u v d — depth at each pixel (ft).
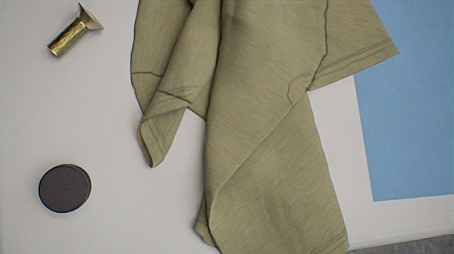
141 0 1.330
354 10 1.344
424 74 1.316
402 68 1.319
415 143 1.275
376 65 1.319
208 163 1.191
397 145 1.273
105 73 1.301
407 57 1.326
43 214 1.220
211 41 1.254
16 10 1.335
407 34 1.340
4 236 1.207
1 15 1.331
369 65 1.311
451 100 1.302
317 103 1.295
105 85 1.294
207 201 1.166
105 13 1.338
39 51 1.311
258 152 1.213
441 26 1.347
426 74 1.316
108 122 1.273
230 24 1.221
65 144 1.259
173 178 1.245
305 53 1.301
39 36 1.320
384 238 1.227
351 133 1.279
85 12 1.232
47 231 1.211
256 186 1.196
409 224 1.231
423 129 1.284
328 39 1.326
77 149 1.256
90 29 1.327
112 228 1.216
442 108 1.297
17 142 1.257
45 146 1.256
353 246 1.228
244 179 1.200
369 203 1.241
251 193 1.200
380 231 1.226
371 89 1.305
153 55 1.307
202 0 1.254
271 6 1.242
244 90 1.233
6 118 1.270
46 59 1.307
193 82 1.212
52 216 1.219
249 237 1.195
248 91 1.234
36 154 1.252
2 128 1.264
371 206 1.239
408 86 1.308
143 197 1.233
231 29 1.219
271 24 1.236
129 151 1.258
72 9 1.339
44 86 1.291
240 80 1.227
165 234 1.215
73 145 1.258
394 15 1.352
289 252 1.190
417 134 1.281
